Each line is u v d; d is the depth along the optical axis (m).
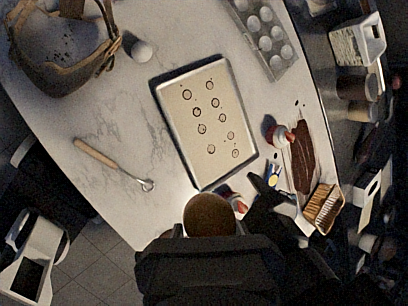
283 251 0.214
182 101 0.495
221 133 0.557
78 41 0.373
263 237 0.172
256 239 0.170
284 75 0.637
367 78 0.666
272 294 0.118
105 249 1.350
